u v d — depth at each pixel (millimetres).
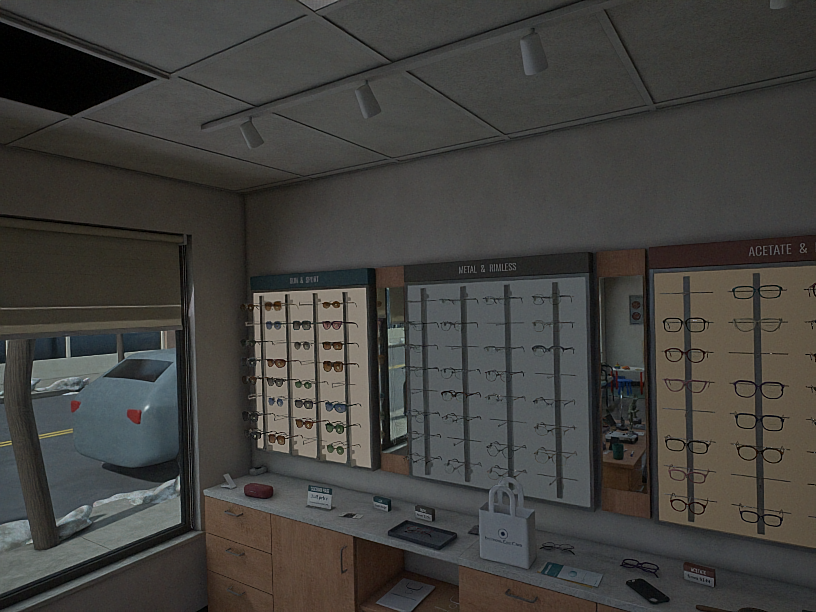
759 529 1867
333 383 2781
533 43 1375
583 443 2241
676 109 2079
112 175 2737
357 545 2484
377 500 2713
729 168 1987
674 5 1361
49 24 1375
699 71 1763
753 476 1856
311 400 2982
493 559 2131
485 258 2533
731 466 1952
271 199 3308
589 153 2261
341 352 2949
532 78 1784
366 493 2941
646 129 2139
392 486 2859
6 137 2241
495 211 2500
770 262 1872
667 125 2097
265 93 1851
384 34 1469
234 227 3375
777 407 1872
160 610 2919
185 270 3085
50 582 2522
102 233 2693
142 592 2835
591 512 2292
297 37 1474
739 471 1939
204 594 3151
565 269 2254
